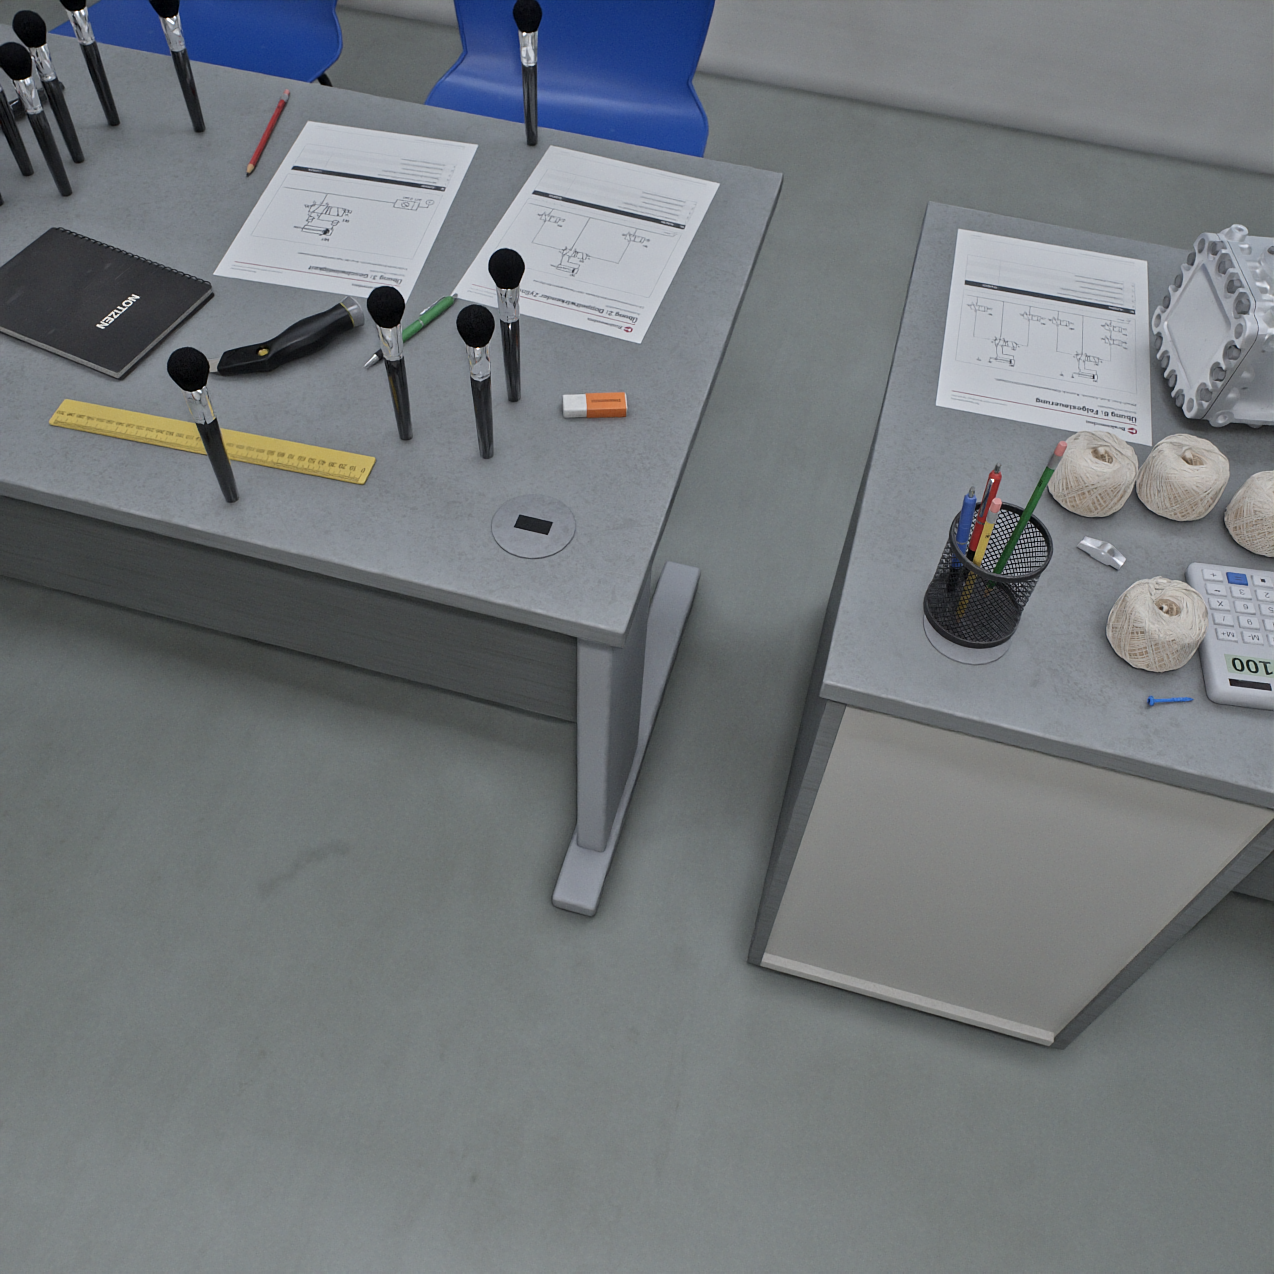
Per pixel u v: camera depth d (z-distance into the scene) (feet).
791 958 5.123
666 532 6.730
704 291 4.238
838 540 6.741
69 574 4.893
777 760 5.892
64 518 4.569
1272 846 3.486
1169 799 3.510
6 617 6.228
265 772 5.752
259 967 5.195
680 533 6.729
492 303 4.156
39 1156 4.721
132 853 5.484
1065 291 4.307
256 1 6.891
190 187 4.486
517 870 5.502
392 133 4.736
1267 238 3.828
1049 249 4.449
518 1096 4.918
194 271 4.202
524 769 5.812
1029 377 4.032
